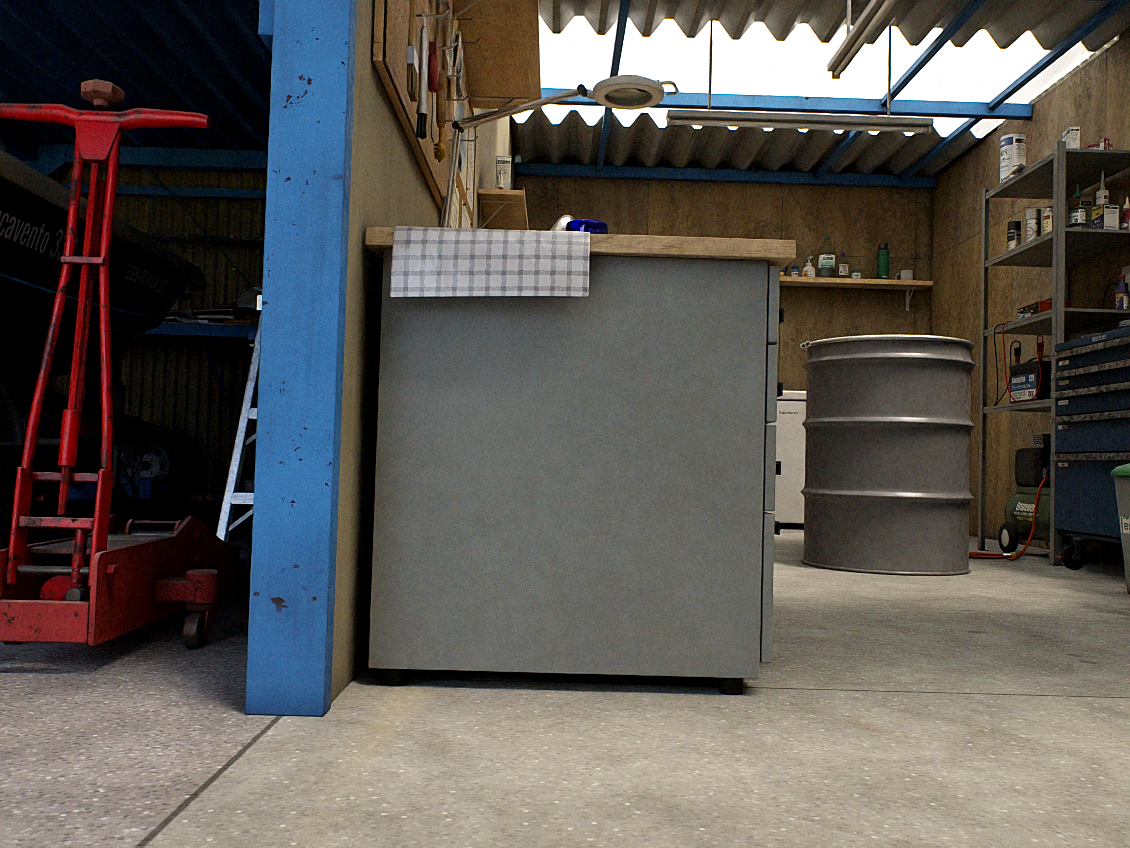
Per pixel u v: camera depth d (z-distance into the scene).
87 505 3.791
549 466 1.562
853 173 6.485
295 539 1.370
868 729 1.380
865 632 2.210
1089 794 1.124
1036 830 1.005
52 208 2.713
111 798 1.020
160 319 3.905
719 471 1.565
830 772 1.178
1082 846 0.965
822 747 1.283
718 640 1.554
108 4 4.422
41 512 3.326
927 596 2.887
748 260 1.579
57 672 1.584
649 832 0.969
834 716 1.447
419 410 1.563
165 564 1.875
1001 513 5.403
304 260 1.385
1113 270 4.382
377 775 1.118
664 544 1.559
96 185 1.698
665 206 6.523
